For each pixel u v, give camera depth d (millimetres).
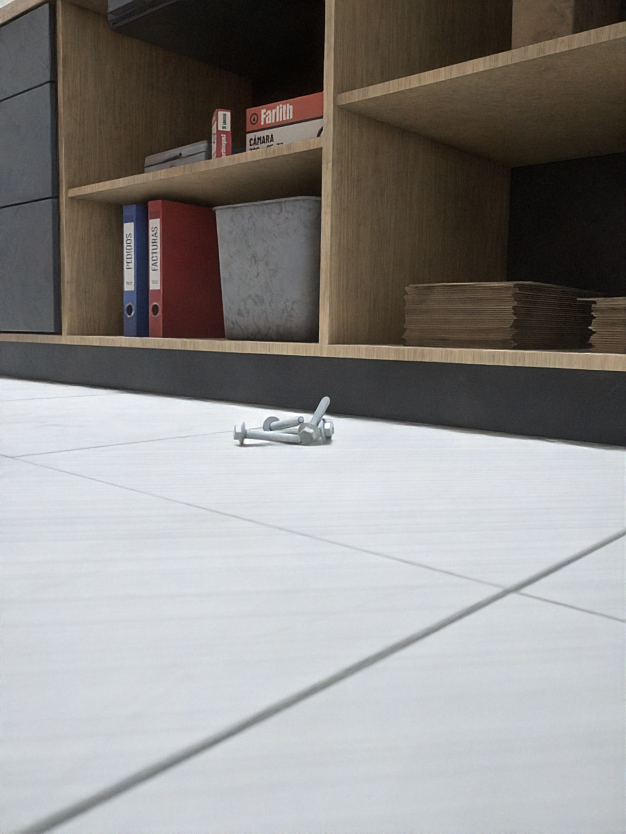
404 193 1371
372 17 1264
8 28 1846
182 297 1716
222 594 413
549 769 254
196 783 243
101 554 482
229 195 1711
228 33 1606
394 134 1335
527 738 273
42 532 531
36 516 575
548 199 1599
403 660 336
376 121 1295
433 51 1400
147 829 220
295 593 417
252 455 870
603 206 1524
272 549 499
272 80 2110
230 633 361
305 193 1669
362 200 1285
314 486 705
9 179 1894
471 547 514
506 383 1093
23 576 438
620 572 468
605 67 1021
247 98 2153
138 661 329
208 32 1602
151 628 365
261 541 517
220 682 311
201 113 2038
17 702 292
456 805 234
